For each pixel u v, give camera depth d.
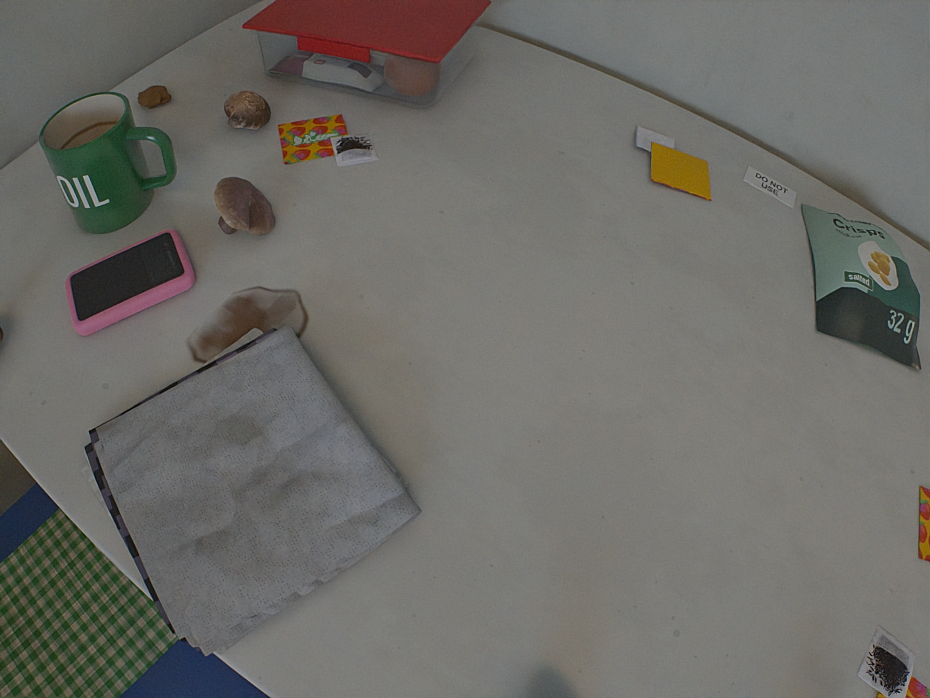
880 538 0.367
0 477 0.738
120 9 0.586
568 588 0.343
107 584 0.564
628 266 0.491
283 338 0.399
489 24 0.733
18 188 0.494
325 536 0.337
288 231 0.481
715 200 0.553
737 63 0.594
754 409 0.423
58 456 0.353
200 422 0.368
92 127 0.452
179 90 0.591
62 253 0.451
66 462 0.352
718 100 0.641
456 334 0.438
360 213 0.498
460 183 0.529
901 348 0.461
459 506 0.367
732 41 0.578
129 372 0.396
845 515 0.377
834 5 0.481
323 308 0.441
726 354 0.450
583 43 0.685
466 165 0.544
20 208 0.479
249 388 0.385
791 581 0.349
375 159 0.539
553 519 0.367
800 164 0.634
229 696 0.519
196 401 0.375
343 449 0.357
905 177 0.556
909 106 0.501
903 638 0.324
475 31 0.696
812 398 0.433
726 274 0.498
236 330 0.423
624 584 0.346
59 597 0.544
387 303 0.449
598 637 0.326
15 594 0.536
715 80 0.625
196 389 0.379
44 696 0.484
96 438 0.357
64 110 0.420
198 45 0.649
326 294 0.449
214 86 0.596
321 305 0.443
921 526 0.372
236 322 0.427
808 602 0.340
